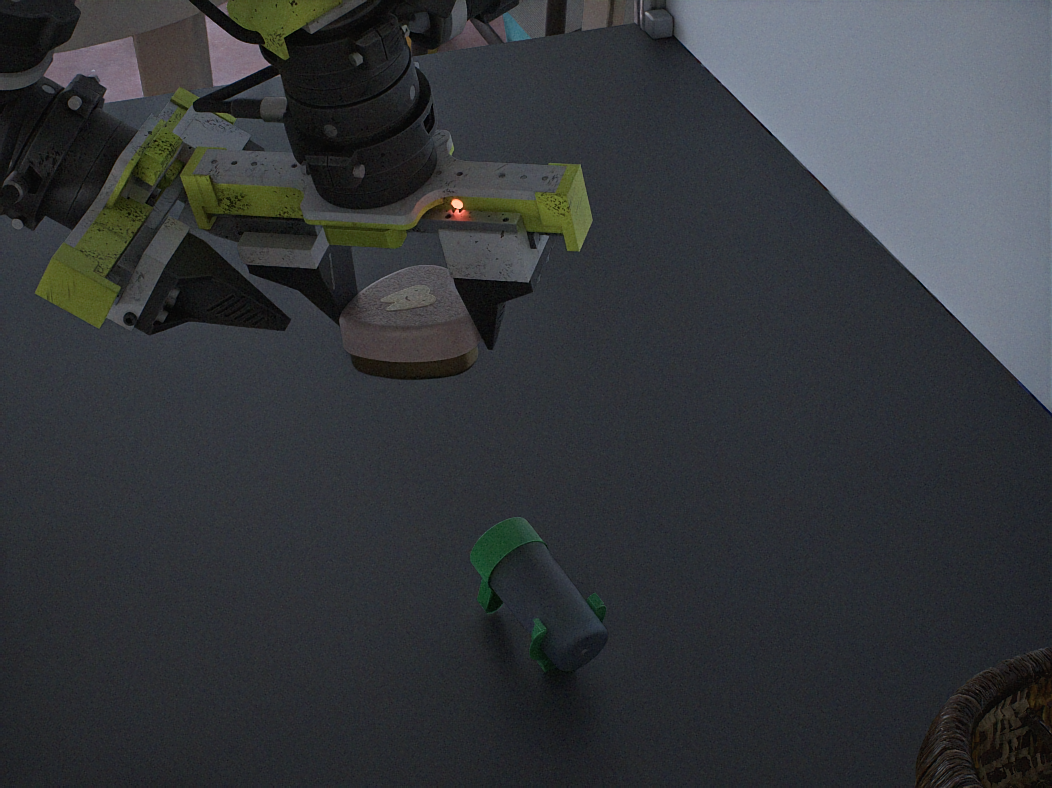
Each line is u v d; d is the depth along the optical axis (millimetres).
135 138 1185
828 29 1792
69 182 1176
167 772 1300
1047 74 1507
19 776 1299
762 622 1401
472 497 1510
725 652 1378
